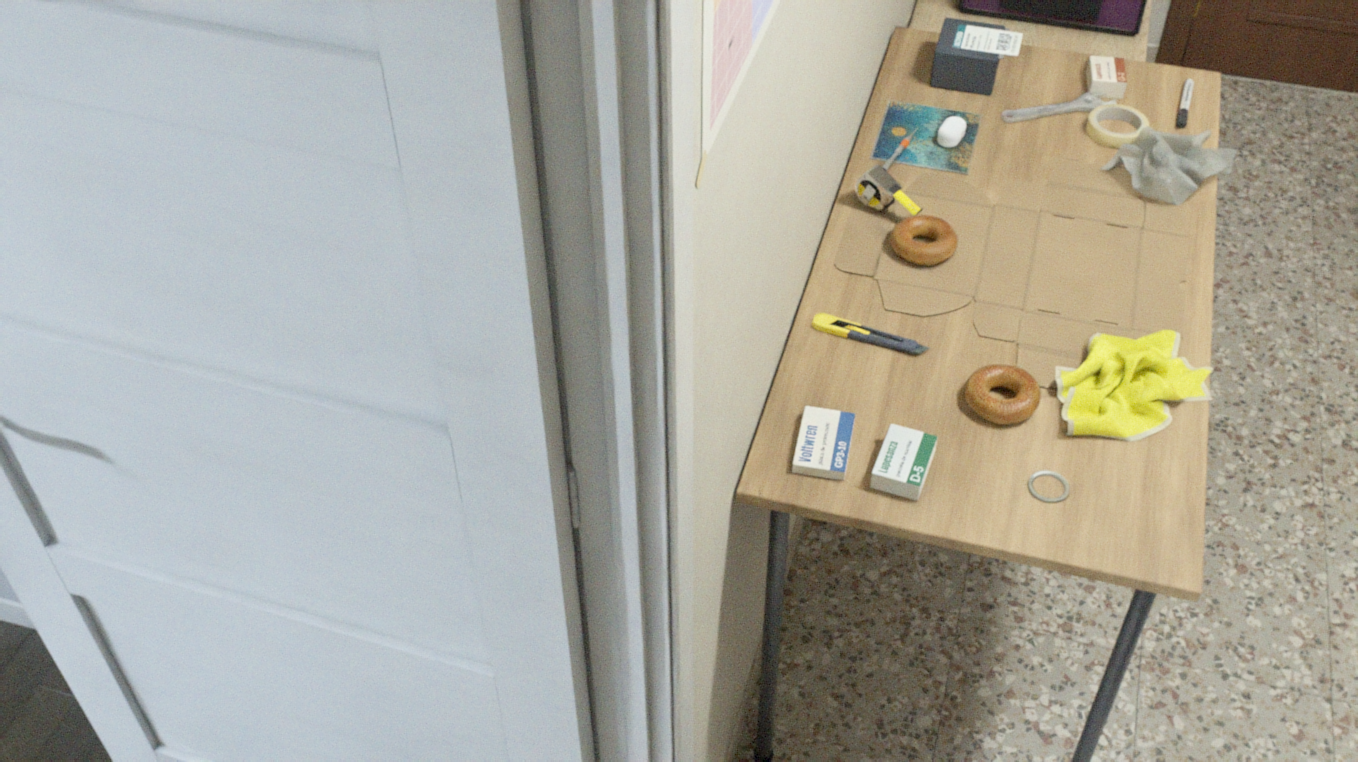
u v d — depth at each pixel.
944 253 2.139
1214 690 2.503
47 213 1.370
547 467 1.372
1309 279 3.278
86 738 2.454
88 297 1.445
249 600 1.779
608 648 1.655
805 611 2.630
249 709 2.021
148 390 1.504
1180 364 1.992
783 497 1.839
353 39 1.093
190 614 1.840
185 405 1.501
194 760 2.200
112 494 1.714
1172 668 2.535
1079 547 1.777
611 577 1.551
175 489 1.657
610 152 1.117
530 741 1.781
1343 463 2.877
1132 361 1.935
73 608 1.942
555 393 1.340
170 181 1.279
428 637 1.708
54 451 1.687
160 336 1.452
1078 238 2.202
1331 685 2.510
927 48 2.596
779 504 1.839
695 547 1.656
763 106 1.524
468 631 1.668
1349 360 3.088
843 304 2.103
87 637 1.994
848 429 1.899
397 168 1.175
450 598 1.628
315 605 1.744
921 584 2.672
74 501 1.757
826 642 2.581
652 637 1.611
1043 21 2.903
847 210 2.261
